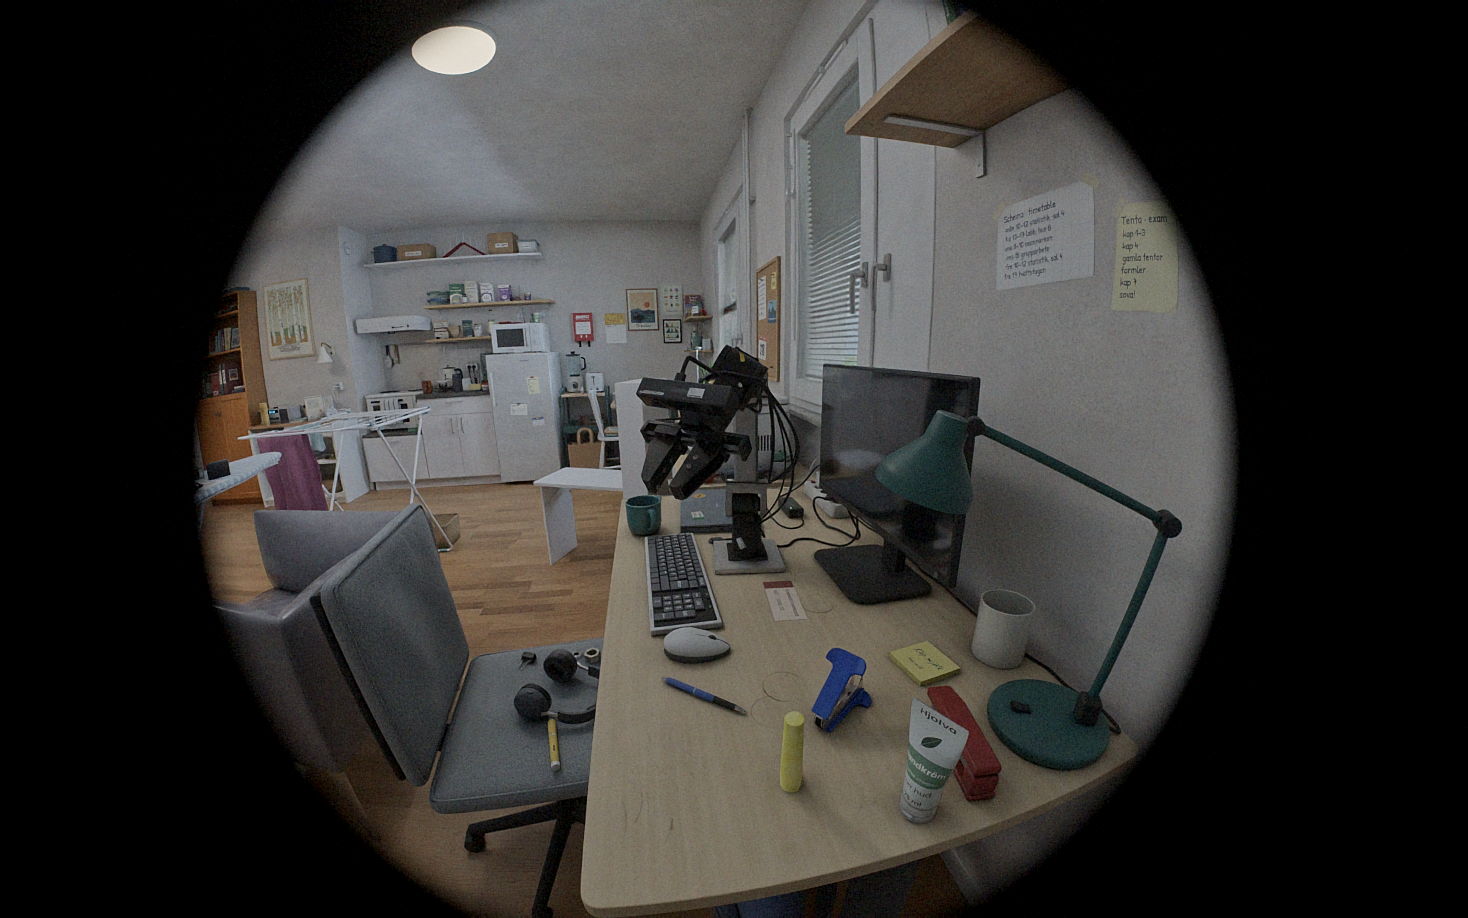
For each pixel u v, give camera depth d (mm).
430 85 1741
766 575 970
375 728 677
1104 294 570
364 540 1318
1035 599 735
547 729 881
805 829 430
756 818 446
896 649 715
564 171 3016
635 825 439
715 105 2207
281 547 1302
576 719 883
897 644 727
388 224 3769
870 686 636
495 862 970
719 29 1574
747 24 1542
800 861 396
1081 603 640
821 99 1460
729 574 978
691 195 3687
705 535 1184
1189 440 466
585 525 3194
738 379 618
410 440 3989
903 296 1118
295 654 803
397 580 801
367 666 647
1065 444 665
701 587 898
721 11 1458
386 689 677
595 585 2370
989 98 626
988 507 849
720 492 1459
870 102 698
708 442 536
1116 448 576
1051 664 696
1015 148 684
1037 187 656
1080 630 640
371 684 646
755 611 838
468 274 4244
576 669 1029
